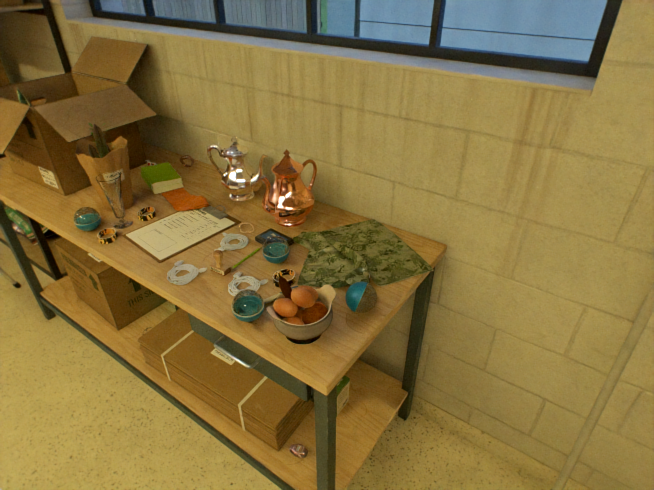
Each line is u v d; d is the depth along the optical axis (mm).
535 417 1464
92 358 2079
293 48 1372
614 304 1131
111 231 1400
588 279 1141
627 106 920
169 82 1777
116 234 1379
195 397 1682
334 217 1483
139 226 1440
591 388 1286
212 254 1197
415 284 1194
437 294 1465
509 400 1497
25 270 2114
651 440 1250
